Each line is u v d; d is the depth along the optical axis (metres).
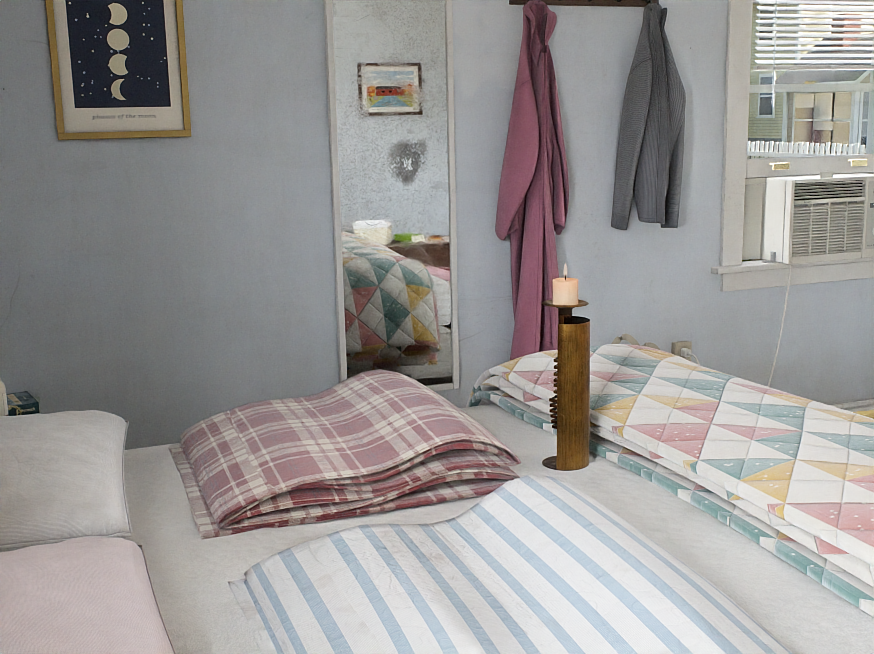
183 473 2.095
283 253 3.349
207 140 3.203
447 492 1.963
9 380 3.124
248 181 3.269
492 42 3.472
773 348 4.107
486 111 3.508
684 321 3.937
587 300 3.774
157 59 3.103
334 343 3.464
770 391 2.263
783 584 1.581
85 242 3.131
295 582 1.505
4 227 3.044
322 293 3.419
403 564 1.493
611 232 3.759
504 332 3.679
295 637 1.372
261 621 1.482
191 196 3.216
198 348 3.307
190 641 1.434
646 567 1.395
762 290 4.039
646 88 3.547
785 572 1.619
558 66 3.571
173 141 3.169
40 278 3.104
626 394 2.271
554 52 3.557
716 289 3.963
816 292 4.133
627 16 3.629
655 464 2.054
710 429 2.017
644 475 2.020
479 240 3.582
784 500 1.692
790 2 3.825
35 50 2.990
